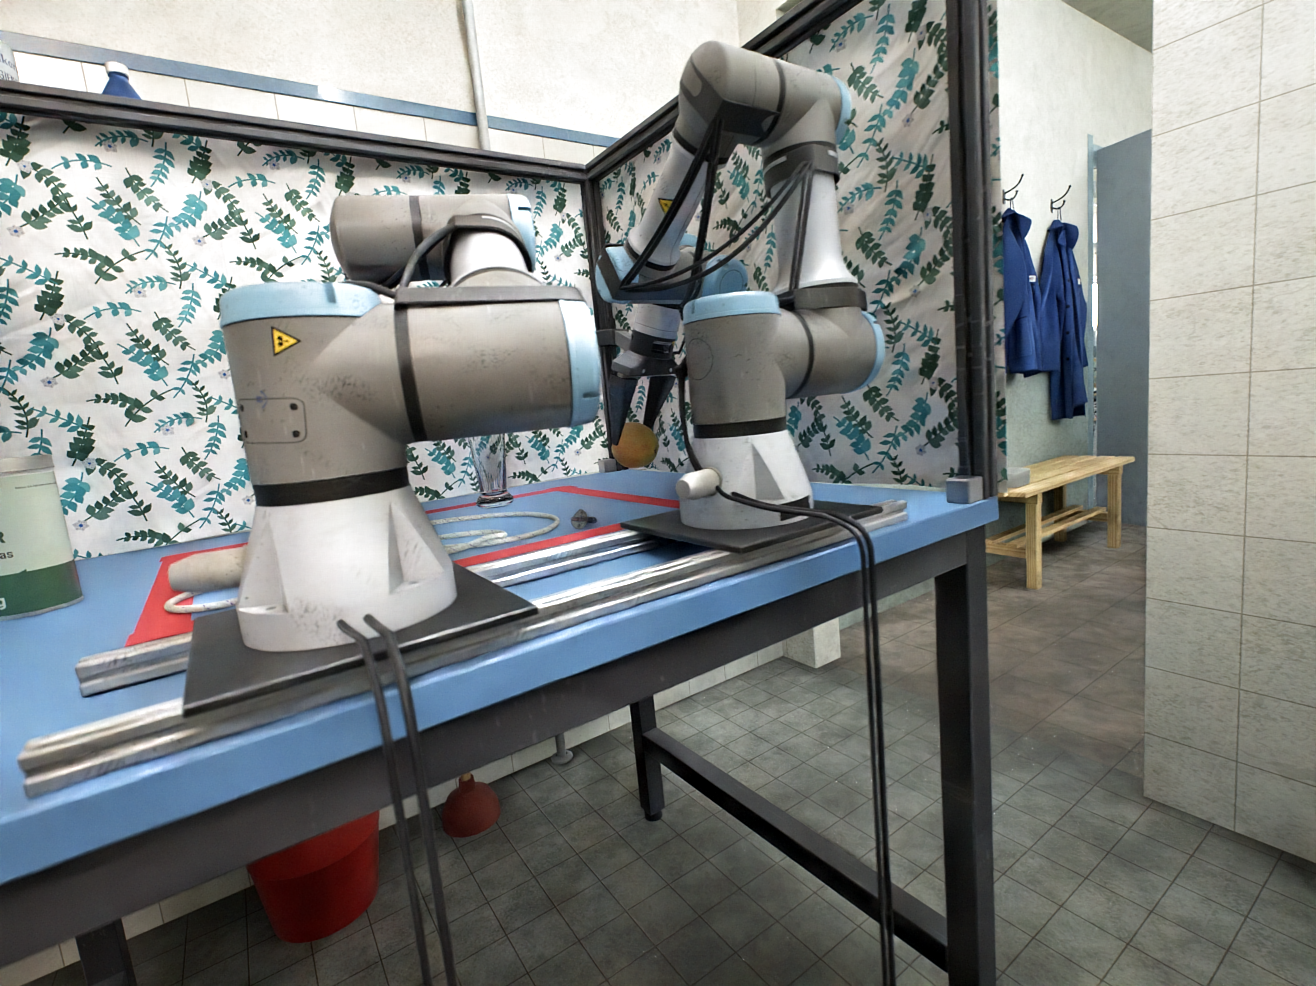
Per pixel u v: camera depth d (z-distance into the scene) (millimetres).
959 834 767
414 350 369
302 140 979
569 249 1302
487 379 382
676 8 1836
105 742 288
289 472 358
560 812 1497
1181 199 1154
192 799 298
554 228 1279
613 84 1735
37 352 855
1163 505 1250
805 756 1626
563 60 1648
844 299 612
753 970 1042
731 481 553
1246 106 1066
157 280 926
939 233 743
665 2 1813
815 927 1113
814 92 599
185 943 1214
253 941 1203
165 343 935
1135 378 3360
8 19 1075
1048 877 1172
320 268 1042
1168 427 1223
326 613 352
